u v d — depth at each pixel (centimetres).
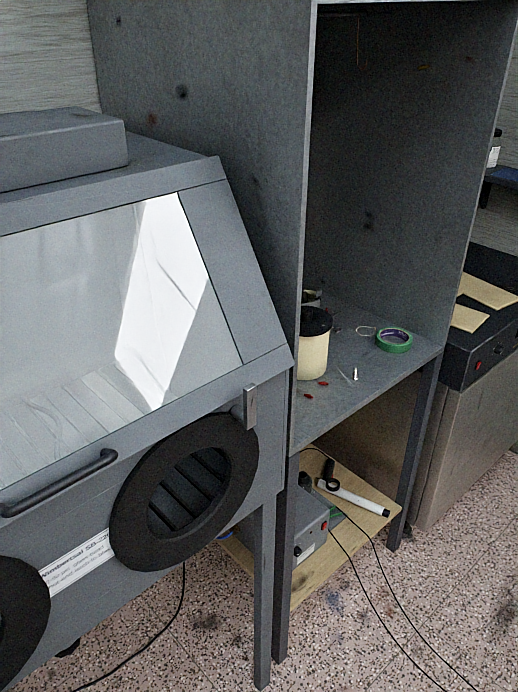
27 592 74.5
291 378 104.8
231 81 87.3
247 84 85.0
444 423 164.5
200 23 87.6
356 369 134.4
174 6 90.6
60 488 66.7
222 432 89.9
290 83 78.7
